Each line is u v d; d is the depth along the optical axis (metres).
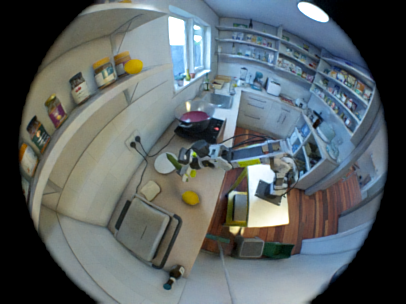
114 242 0.301
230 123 0.996
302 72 1.118
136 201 0.447
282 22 0.446
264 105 1.705
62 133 0.084
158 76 0.614
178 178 0.655
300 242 0.788
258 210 0.537
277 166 0.331
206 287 0.225
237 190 1.479
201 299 0.125
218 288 0.221
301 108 1.472
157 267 0.257
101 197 0.388
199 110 0.912
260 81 1.658
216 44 1.398
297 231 0.932
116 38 0.187
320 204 1.091
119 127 0.464
